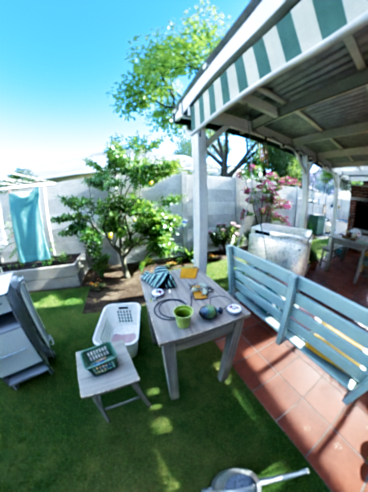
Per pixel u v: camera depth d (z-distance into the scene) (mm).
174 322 734
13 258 2455
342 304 451
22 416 445
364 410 358
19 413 453
